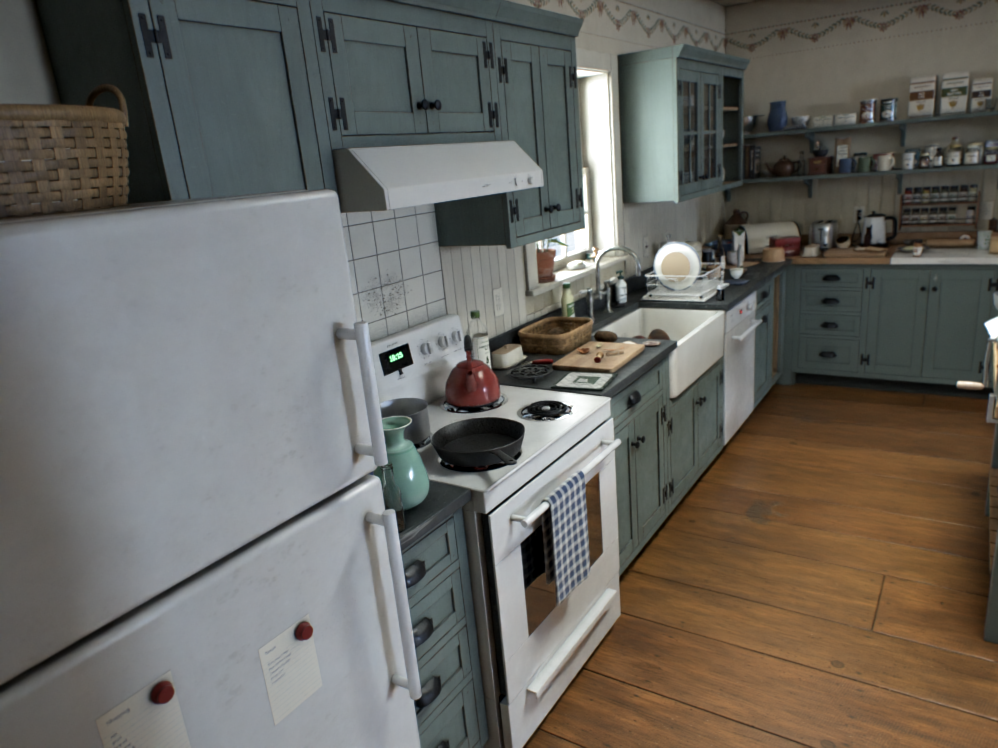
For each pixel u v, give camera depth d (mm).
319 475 1134
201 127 1445
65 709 832
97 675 860
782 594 2756
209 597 983
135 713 905
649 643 2550
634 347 2876
